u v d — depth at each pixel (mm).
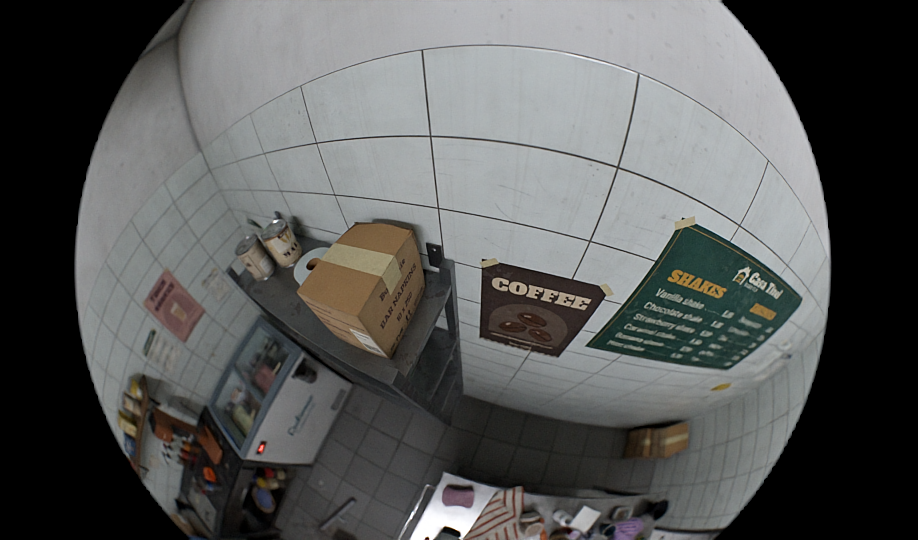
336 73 289
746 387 388
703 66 79
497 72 236
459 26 196
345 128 381
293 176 545
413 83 282
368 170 446
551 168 315
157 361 467
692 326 383
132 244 321
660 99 161
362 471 1319
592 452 1293
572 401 1083
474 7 167
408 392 458
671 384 616
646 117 191
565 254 421
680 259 301
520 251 462
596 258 396
